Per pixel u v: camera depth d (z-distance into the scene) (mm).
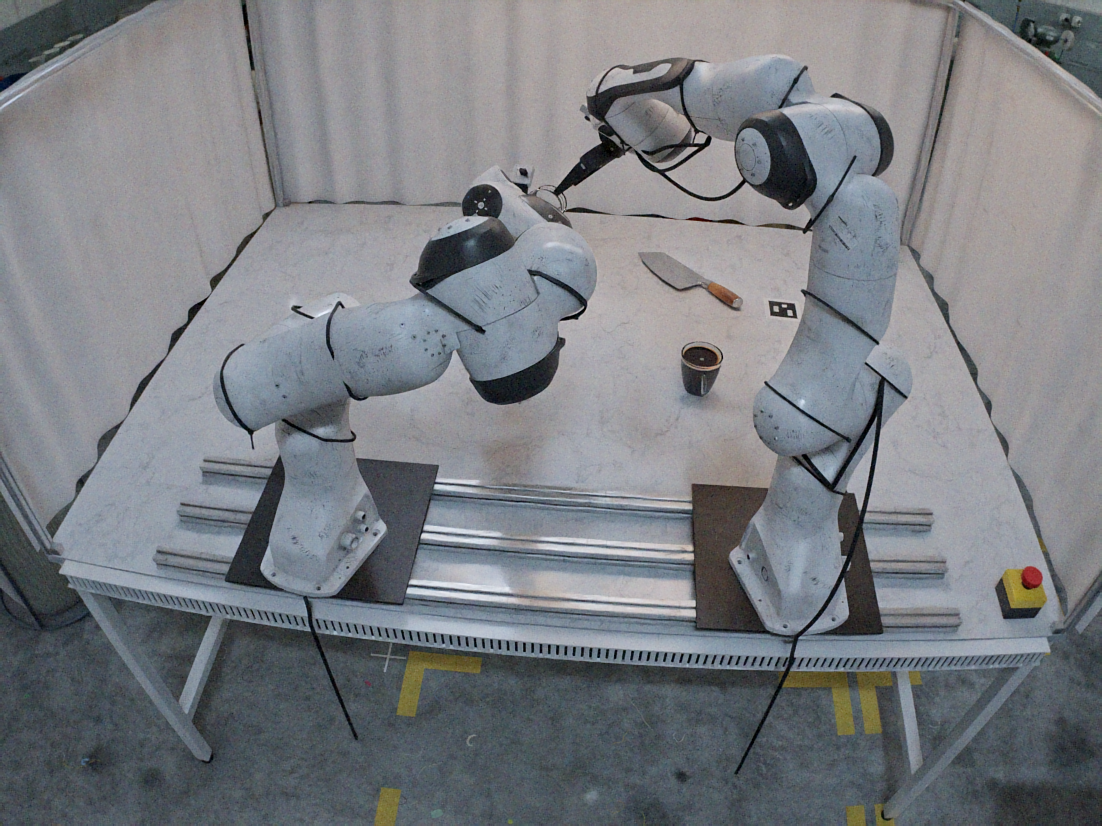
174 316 1738
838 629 1134
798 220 2142
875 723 1936
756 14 1782
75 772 1755
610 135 1333
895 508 1325
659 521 1347
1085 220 1195
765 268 1974
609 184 2119
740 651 1154
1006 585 1176
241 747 1873
